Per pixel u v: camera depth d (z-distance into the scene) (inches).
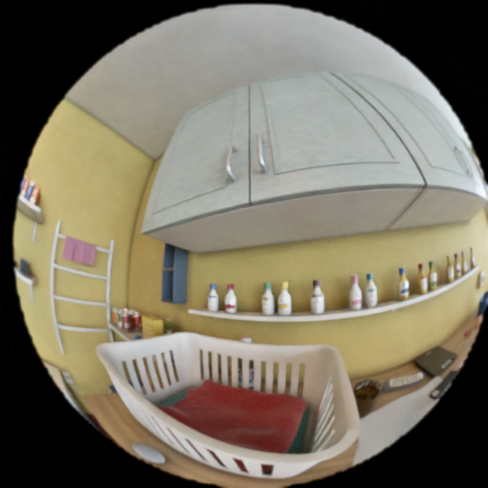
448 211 8.63
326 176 10.31
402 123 7.81
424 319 11.77
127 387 4.09
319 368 11.81
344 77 12.20
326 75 13.55
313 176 10.69
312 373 11.95
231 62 18.75
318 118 11.81
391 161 8.27
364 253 18.67
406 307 14.07
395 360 12.22
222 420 8.20
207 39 9.88
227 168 12.22
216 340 16.67
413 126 7.15
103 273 30.30
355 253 19.20
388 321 14.89
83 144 18.71
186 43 9.41
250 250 25.19
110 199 33.35
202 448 2.35
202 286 27.02
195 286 27.60
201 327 25.24
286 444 4.32
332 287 19.45
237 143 14.63
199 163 16.10
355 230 17.97
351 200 11.18
